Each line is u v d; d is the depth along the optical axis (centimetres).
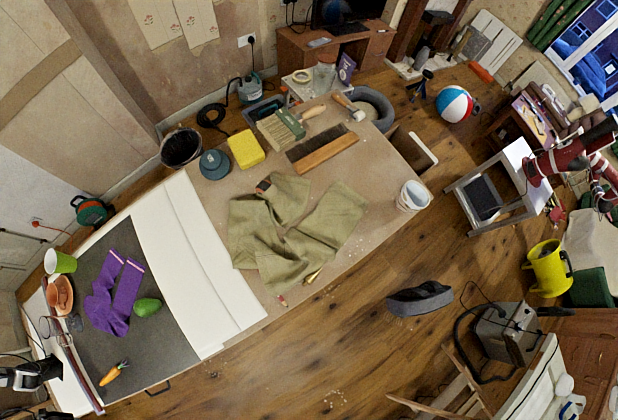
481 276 135.3
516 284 134.7
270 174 65.9
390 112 152.4
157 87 117.6
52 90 48.7
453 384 87.9
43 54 35.0
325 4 106.0
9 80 29.1
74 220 113.6
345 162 69.1
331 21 122.2
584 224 131.1
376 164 69.9
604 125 38.0
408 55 195.3
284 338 116.4
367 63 171.7
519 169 88.9
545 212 160.4
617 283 72.8
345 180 67.2
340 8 113.9
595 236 108.8
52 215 92.7
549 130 114.6
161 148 119.6
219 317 52.6
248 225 59.7
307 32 131.2
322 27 124.1
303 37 128.5
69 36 39.0
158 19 78.2
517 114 113.0
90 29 54.6
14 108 36.8
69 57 45.0
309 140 70.6
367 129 74.0
